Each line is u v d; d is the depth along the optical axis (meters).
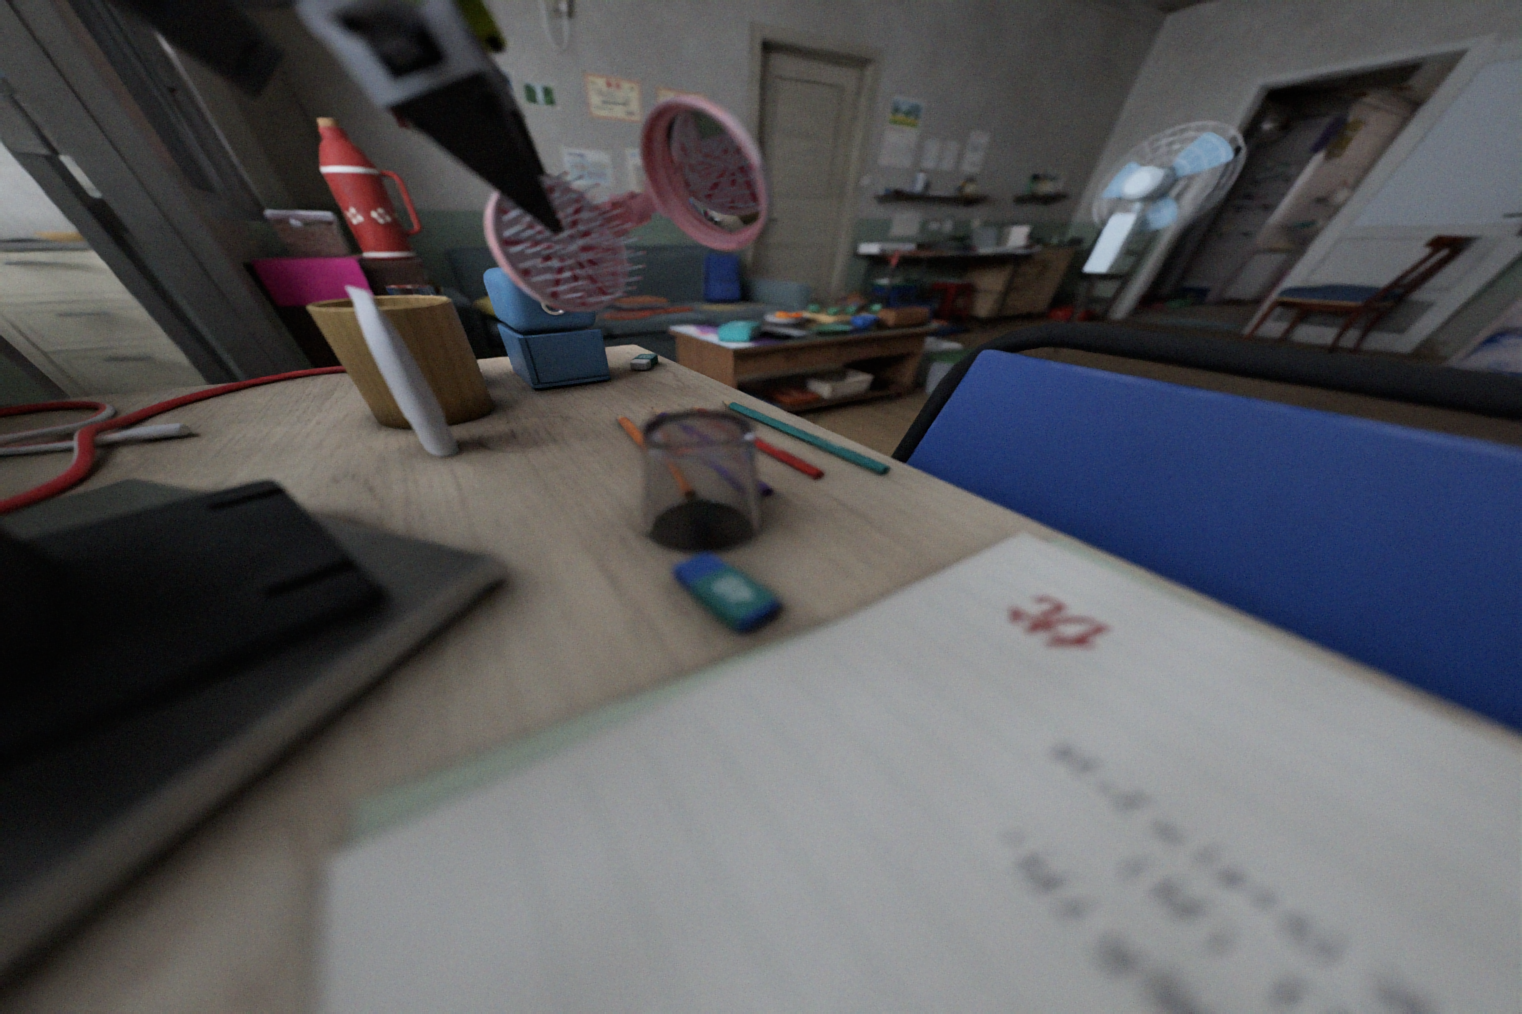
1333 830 0.103
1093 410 0.282
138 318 1.882
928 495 0.244
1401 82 3.683
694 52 2.453
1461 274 2.916
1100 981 0.082
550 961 0.084
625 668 0.146
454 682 0.142
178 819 0.102
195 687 0.121
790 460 0.272
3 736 0.101
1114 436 0.274
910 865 0.097
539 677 0.143
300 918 0.093
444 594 0.156
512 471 0.270
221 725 0.113
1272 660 0.143
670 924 0.089
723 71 2.560
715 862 0.098
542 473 0.268
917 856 0.099
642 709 0.130
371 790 0.114
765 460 0.283
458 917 0.089
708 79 2.553
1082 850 0.100
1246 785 0.111
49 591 0.135
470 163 0.184
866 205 3.458
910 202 3.610
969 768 0.115
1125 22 3.460
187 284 1.035
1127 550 0.270
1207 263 5.467
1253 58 3.323
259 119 1.955
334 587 0.144
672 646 0.154
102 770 0.103
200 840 0.105
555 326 0.384
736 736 0.123
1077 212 4.495
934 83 3.115
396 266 1.258
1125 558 0.271
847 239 3.556
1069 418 0.293
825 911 0.091
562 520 0.223
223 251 1.038
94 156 0.876
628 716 0.128
